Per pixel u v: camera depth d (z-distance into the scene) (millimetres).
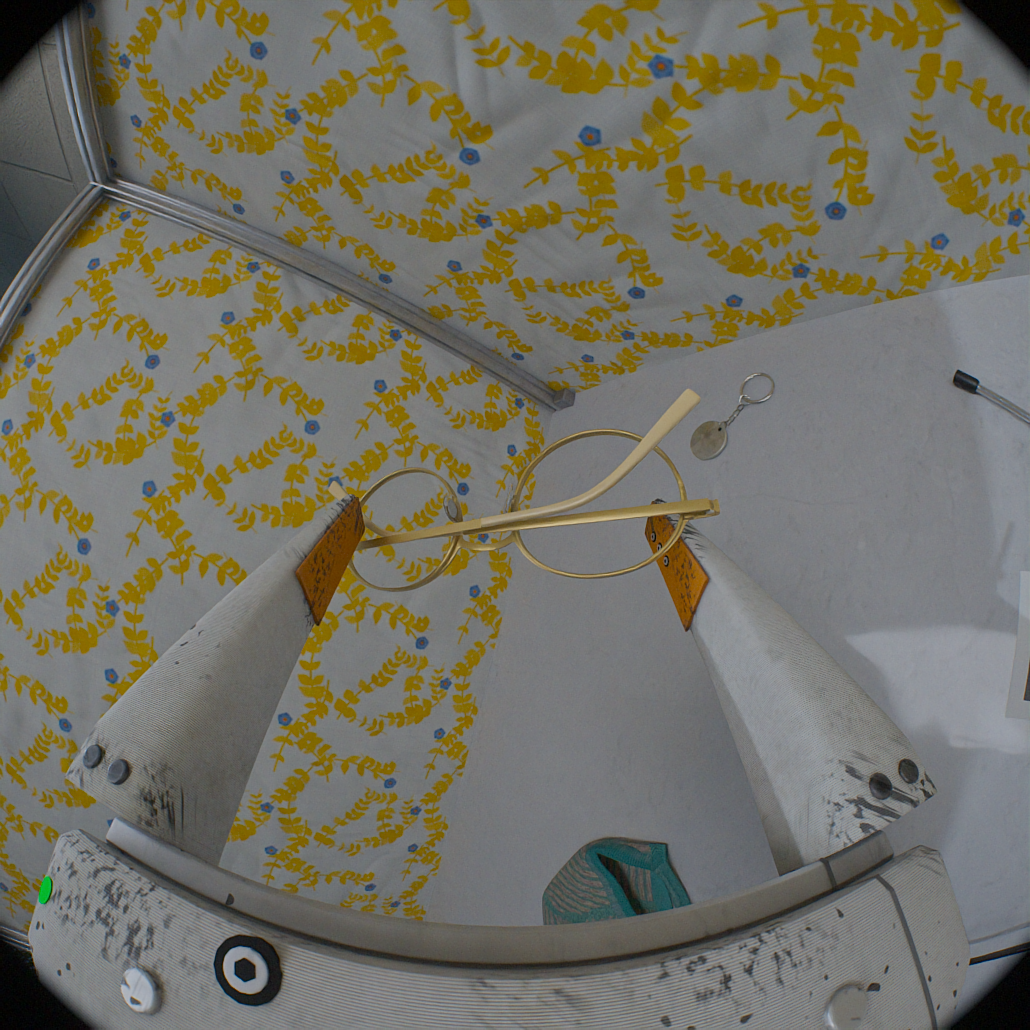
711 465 282
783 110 101
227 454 270
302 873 261
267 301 285
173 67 79
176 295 230
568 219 225
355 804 312
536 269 281
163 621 229
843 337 208
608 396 411
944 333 141
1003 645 88
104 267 178
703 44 84
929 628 127
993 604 99
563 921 200
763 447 249
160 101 101
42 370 154
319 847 279
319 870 273
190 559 248
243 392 277
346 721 319
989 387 115
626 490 348
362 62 116
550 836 268
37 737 128
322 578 94
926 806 90
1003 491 105
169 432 238
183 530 246
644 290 273
